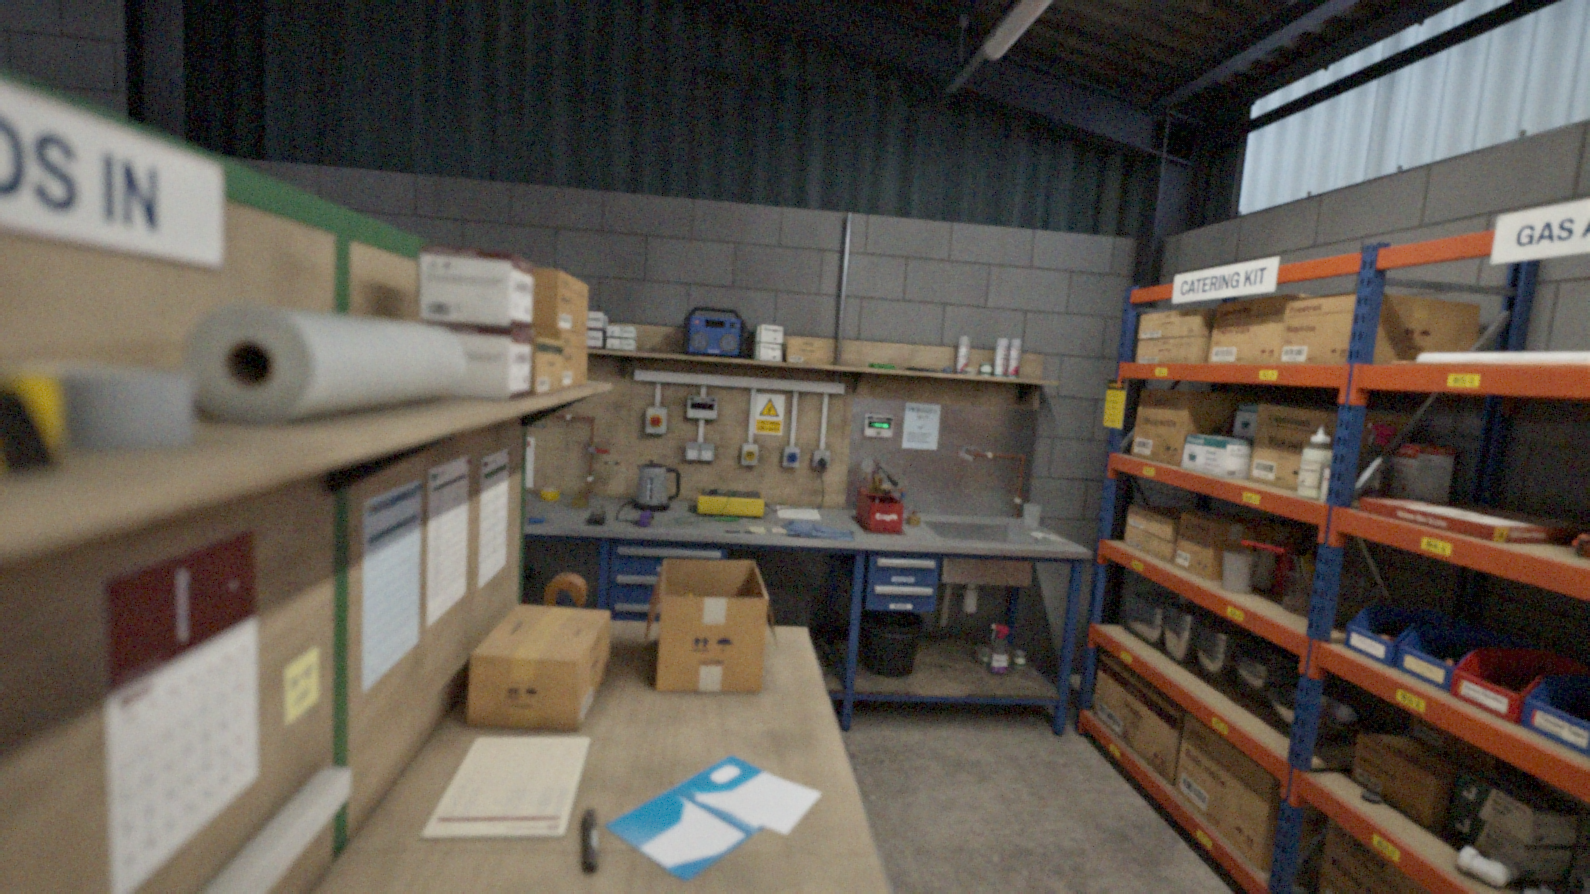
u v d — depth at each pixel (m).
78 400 0.452
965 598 3.683
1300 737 2.266
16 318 0.543
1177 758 2.883
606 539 3.210
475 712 1.468
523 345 1.183
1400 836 1.926
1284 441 2.543
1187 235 3.736
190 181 0.704
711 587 1.990
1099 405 4.096
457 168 3.900
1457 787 1.936
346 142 3.850
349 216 1.008
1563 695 1.693
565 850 1.127
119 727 0.661
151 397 0.480
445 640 1.485
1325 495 2.248
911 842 2.642
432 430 0.764
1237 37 3.348
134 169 0.637
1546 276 2.092
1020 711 3.746
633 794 1.282
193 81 3.427
